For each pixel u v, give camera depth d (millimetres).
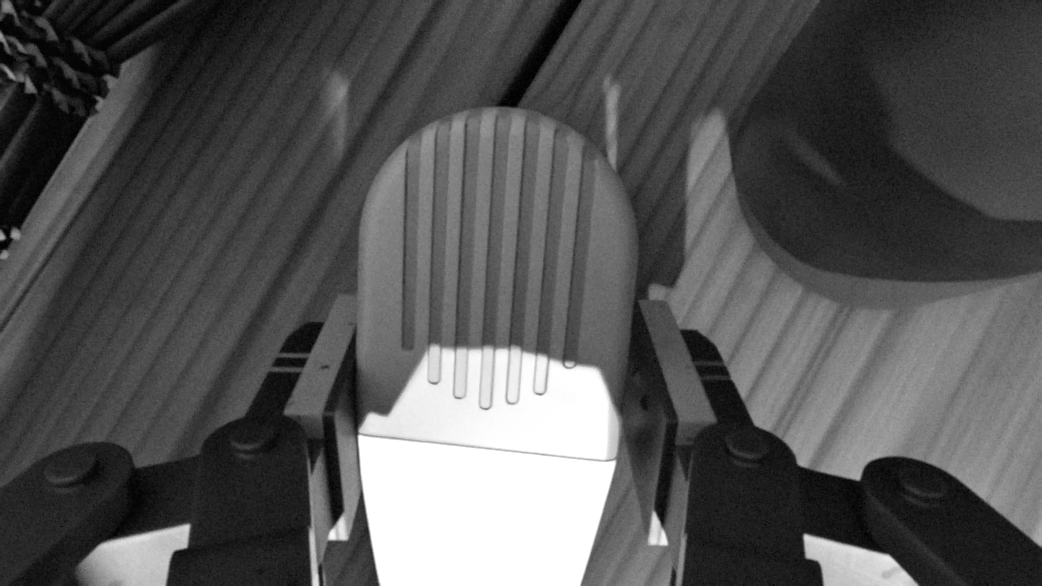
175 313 147
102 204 152
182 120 153
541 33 153
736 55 149
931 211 87
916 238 95
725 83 148
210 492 78
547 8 152
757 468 84
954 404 137
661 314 119
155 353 147
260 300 147
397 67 152
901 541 76
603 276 96
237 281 148
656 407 100
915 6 71
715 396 105
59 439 145
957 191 80
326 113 151
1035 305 139
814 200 109
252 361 145
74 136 135
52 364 147
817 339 140
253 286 147
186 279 148
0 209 123
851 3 86
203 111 153
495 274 98
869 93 84
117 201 151
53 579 72
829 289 132
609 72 150
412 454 108
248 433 85
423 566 114
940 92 72
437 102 150
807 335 140
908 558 76
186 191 151
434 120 150
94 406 146
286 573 63
